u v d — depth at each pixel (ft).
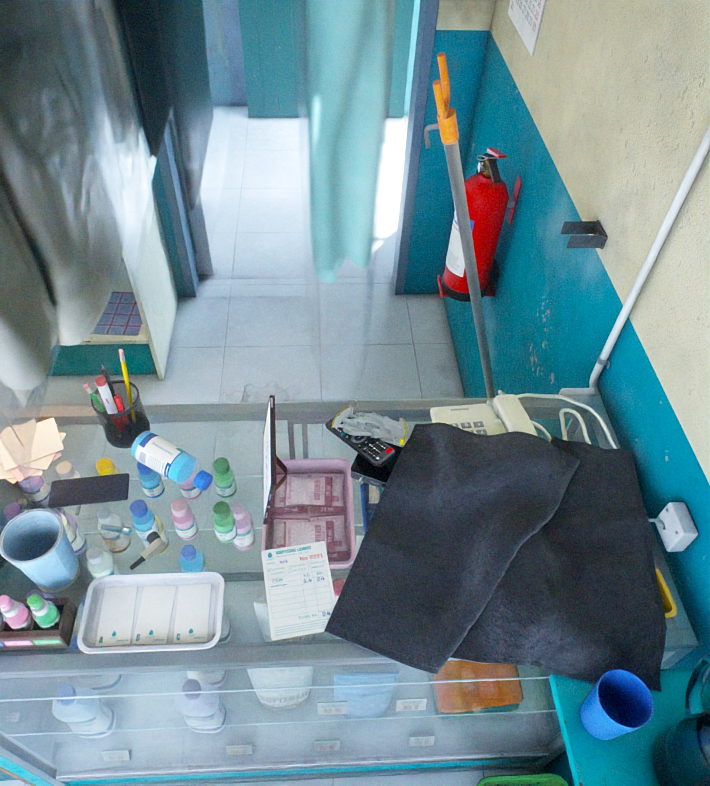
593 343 4.459
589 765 2.898
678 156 3.389
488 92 6.916
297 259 10.033
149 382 8.319
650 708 2.765
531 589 3.176
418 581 3.319
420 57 6.981
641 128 3.759
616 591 3.235
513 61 6.060
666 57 3.483
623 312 3.905
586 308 4.561
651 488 3.729
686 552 3.389
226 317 9.144
